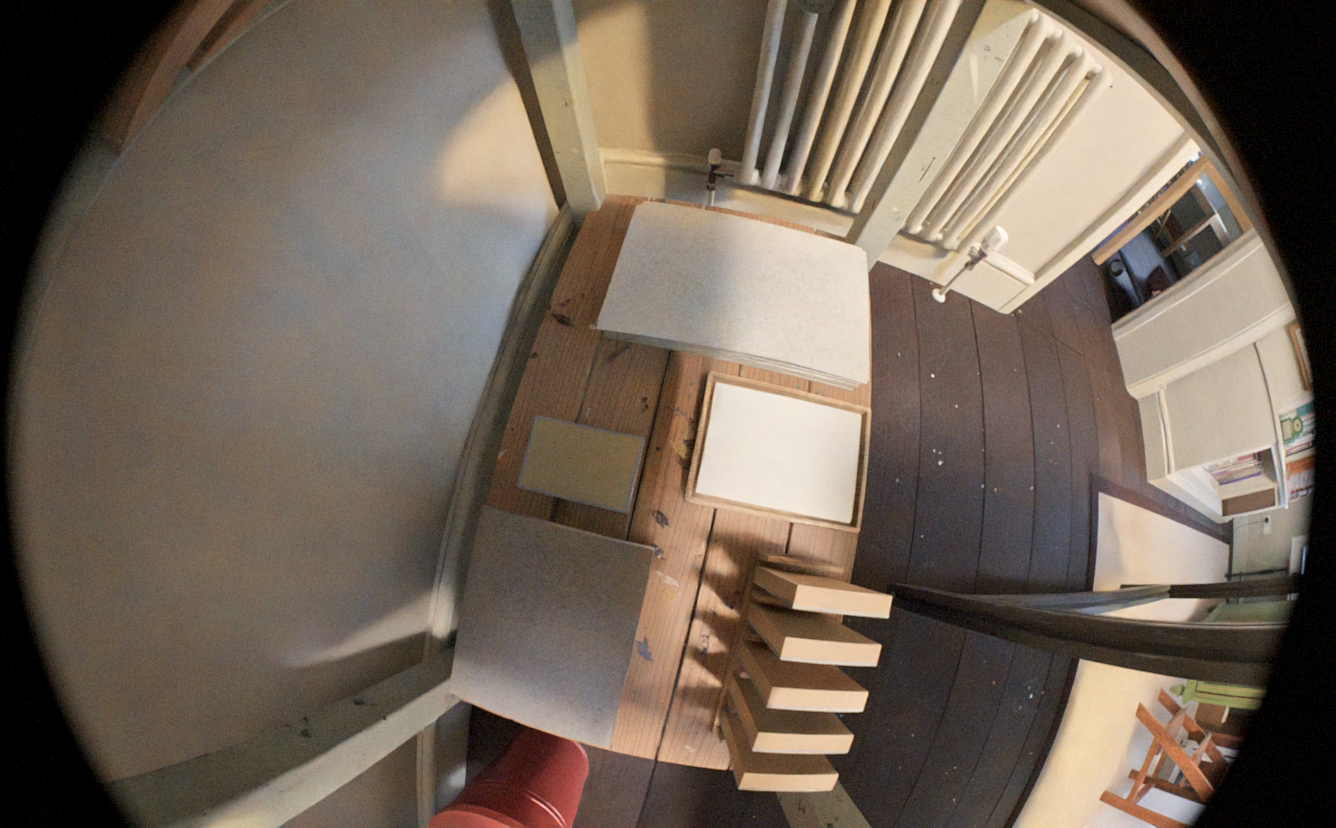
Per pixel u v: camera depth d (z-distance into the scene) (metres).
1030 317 0.748
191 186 0.067
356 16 0.098
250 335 0.161
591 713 0.331
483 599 0.361
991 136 0.325
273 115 0.099
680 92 0.506
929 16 0.193
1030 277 0.591
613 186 0.767
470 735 0.565
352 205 0.216
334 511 0.281
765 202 0.723
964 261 0.659
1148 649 0.100
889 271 0.774
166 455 0.101
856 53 0.293
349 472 0.298
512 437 0.494
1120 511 0.593
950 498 0.647
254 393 0.176
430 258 0.345
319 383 0.243
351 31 0.106
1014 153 0.310
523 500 0.474
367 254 0.256
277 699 0.180
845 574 0.440
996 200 0.439
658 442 0.487
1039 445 0.662
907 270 0.774
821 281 0.486
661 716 0.406
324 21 0.078
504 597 0.361
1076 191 0.325
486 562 0.370
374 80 0.162
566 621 0.355
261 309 0.165
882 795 0.499
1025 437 0.669
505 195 0.441
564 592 0.362
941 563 0.618
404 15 0.137
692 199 0.768
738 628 0.425
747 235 0.507
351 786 0.245
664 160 0.664
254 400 0.177
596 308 0.535
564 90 0.345
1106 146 0.191
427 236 0.327
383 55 0.152
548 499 0.474
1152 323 0.520
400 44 0.158
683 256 0.500
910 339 0.730
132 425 0.071
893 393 0.702
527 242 0.547
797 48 0.316
